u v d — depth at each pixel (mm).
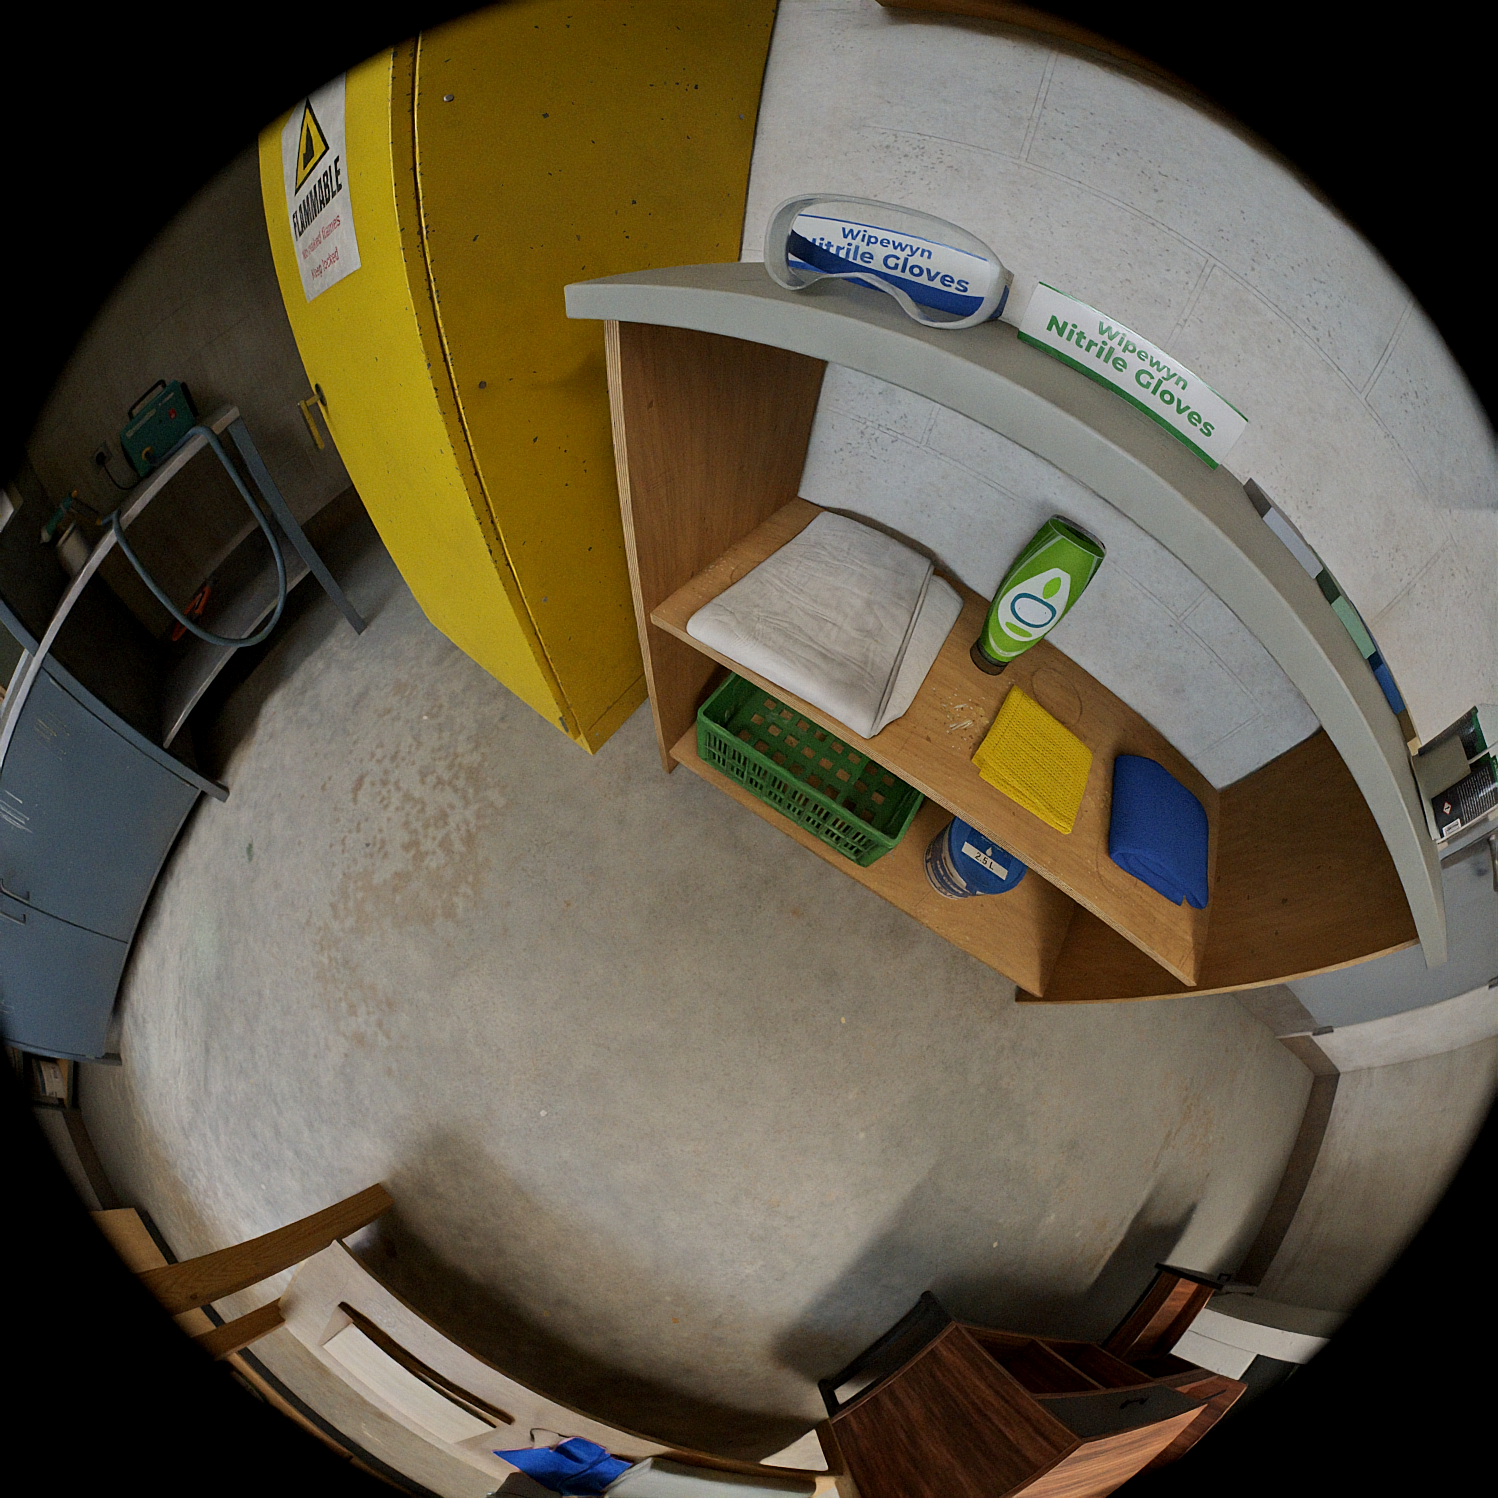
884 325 160
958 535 615
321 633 1078
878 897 947
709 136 179
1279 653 136
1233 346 161
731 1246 595
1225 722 498
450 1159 588
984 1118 748
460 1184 565
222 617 708
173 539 555
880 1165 699
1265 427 200
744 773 859
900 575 595
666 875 921
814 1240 612
